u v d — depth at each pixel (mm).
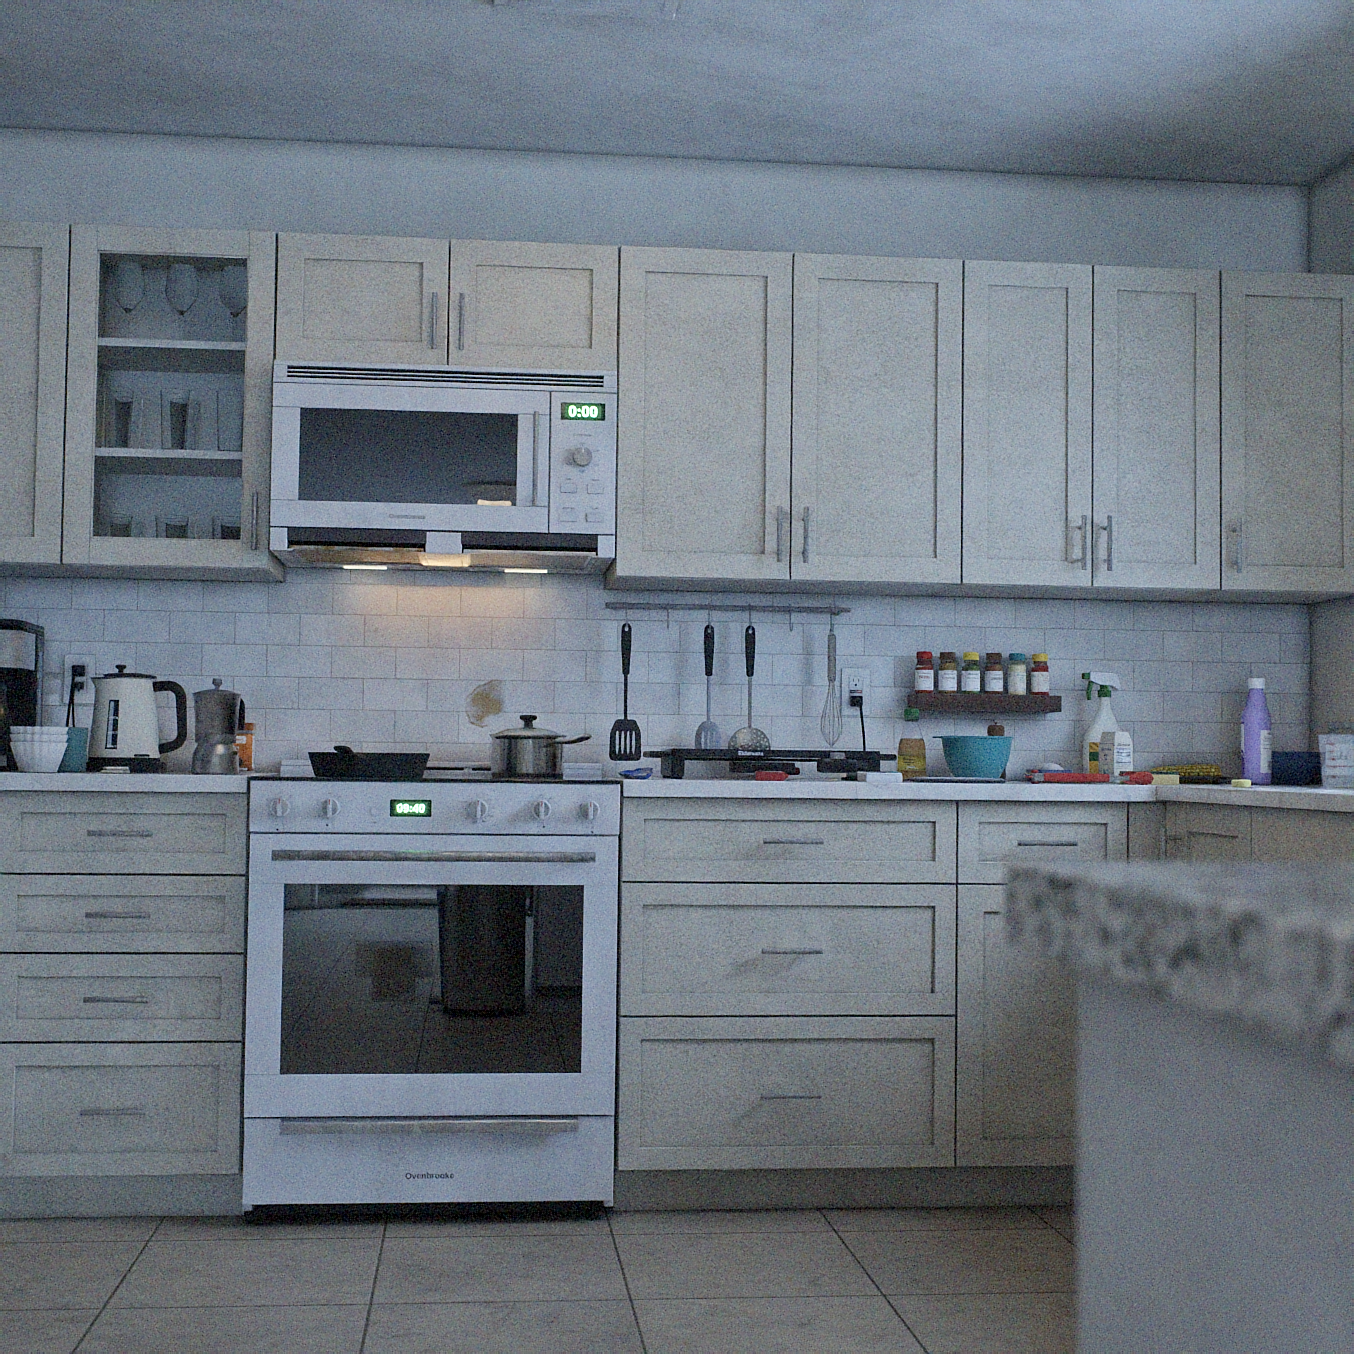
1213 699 4720
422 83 4153
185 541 4168
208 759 3961
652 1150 3933
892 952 4011
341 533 4133
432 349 4243
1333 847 3253
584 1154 3875
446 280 4253
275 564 4315
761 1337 3135
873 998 3995
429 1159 3842
